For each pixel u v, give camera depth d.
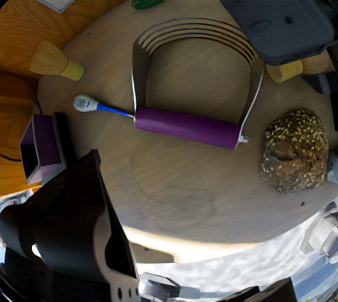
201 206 0.169
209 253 0.171
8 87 0.139
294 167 0.109
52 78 0.226
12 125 0.183
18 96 0.180
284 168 0.117
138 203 0.188
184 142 0.168
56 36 0.166
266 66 0.128
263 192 0.150
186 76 0.161
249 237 0.156
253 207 0.154
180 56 0.160
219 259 0.322
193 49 0.155
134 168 0.185
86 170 0.059
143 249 0.195
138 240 0.195
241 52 0.133
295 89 0.127
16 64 0.134
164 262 0.189
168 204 0.178
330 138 0.115
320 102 0.116
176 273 0.357
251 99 0.121
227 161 0.158
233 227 0.161
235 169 0.157
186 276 0.350
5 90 0.130
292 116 0.114
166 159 0.174
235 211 0.159
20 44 0.096
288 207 0.141
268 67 0.128
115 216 0.063
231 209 0.161
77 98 0.184
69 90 0.209
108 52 0.184
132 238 0.197
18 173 0.188
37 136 0.141
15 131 0.194
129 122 0.182
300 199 0.136
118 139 0.188
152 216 0.185
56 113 0.180
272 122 0.131
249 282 0.302
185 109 0.165
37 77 0.240
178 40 0.158
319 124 0.096
